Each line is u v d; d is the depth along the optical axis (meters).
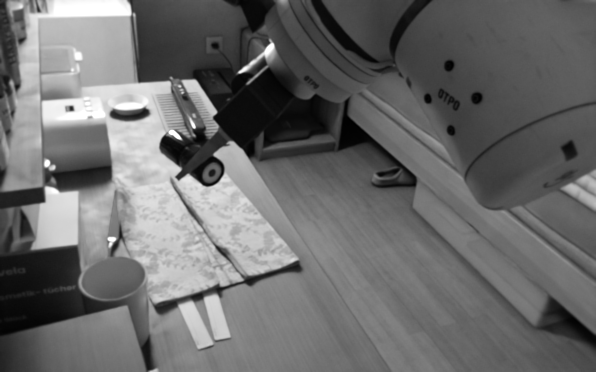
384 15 0.341
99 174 0.960
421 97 0.332
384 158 2.725
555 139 0.265
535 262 1.652
